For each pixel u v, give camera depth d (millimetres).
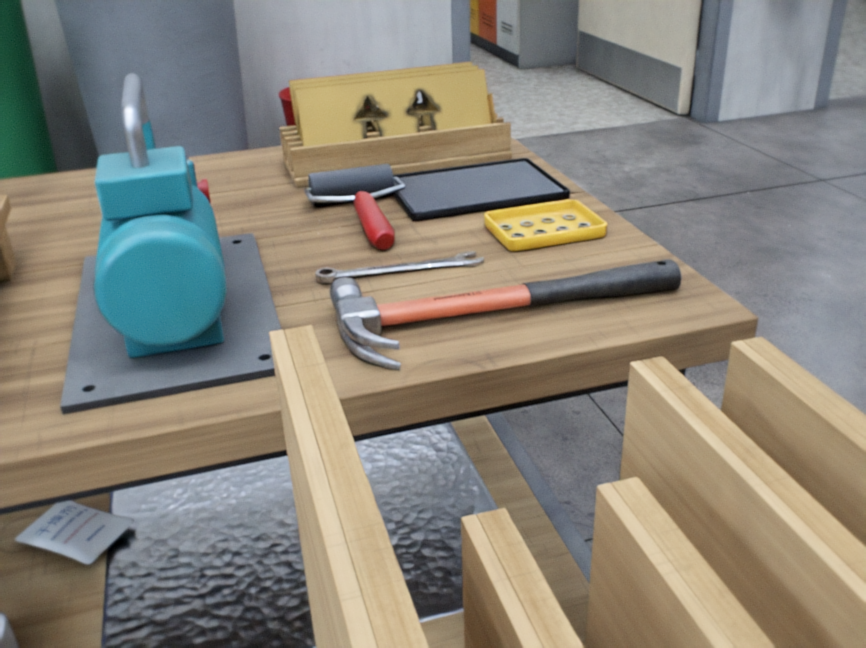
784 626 486
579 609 1001
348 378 685
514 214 960
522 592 429
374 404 673
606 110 3666
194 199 744
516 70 4415
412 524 1139
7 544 1135
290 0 2783
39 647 982
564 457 1572
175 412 651
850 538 454
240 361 699
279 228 973
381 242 893
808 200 2655
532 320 758
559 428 1652
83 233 983
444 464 1249
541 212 968
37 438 628
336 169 1101
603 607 522
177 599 1038
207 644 976
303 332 520
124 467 634
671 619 434
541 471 1539
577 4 4358
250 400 662
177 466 647
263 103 2911
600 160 3077
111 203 654
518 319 761
